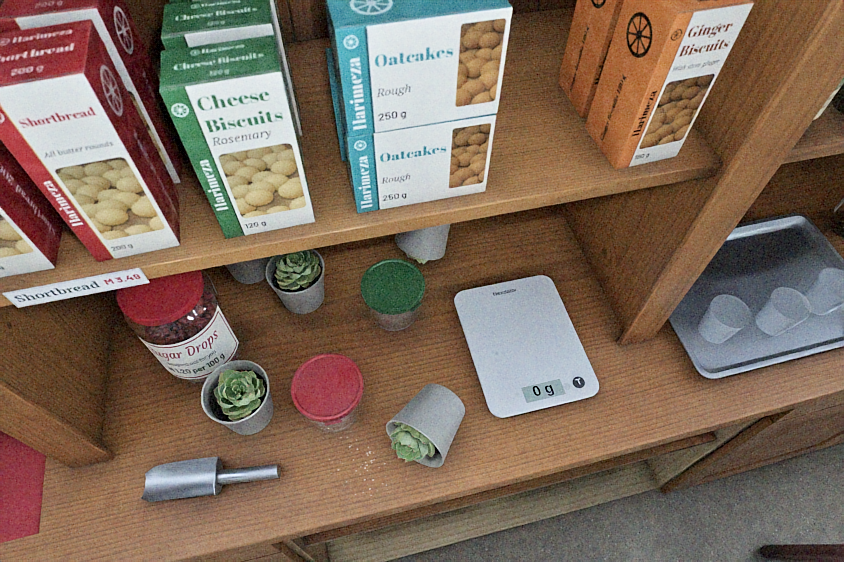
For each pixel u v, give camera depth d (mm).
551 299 880
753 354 841
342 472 741
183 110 391
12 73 354
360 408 793
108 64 409
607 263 874
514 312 866
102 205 444
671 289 725
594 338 861
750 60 512
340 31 374
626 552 1461
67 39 376
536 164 569
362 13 385
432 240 890
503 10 392
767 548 1425
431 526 1397
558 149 583
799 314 883
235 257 512
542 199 551
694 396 806
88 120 381
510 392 789
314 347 849
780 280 921
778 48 478
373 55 396
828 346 829
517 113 616
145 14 623
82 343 761
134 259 496
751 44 507
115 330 863
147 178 447
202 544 688
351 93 417
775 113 481
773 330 866
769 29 483
